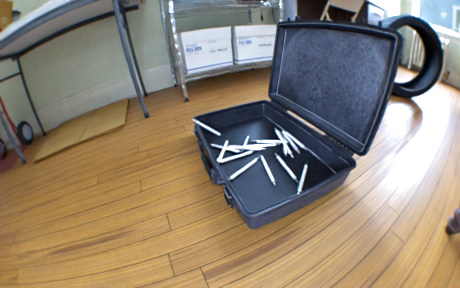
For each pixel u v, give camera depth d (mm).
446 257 203
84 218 421
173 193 502
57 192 507
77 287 251
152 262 332
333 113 530
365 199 413
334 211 403
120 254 342
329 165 519
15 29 346
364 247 309
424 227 293
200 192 500
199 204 466
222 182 417
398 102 922
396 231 315
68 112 1126
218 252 353
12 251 261
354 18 1231
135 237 383
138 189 520
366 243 315
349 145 453
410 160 497
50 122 1069
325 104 555
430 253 234
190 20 1253
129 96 1328
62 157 711
